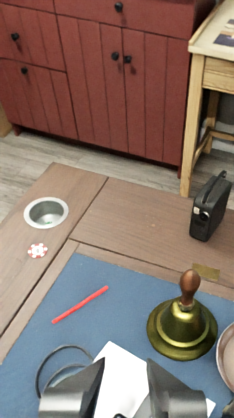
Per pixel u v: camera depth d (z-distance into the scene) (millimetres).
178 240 789
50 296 695
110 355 473
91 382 201
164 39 1470
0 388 592
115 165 2095
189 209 844
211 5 1562
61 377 607
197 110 1518
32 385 597
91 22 1511
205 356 640
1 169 2031
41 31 1612
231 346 646
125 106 1775
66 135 2045
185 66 1528
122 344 646
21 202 832
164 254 765
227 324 678
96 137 1986
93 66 1663
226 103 1988
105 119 1873
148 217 824
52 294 697
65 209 824
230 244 789
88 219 812
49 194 851
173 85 1611
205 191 711
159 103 1702
